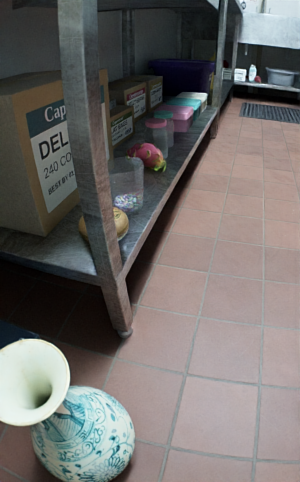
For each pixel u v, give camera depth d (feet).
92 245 1.431
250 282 2.470
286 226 3.234
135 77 4.809
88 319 2.002
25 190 1.608
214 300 2.277
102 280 1.572
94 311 2.074
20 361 0.824
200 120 4.429
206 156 4.859
